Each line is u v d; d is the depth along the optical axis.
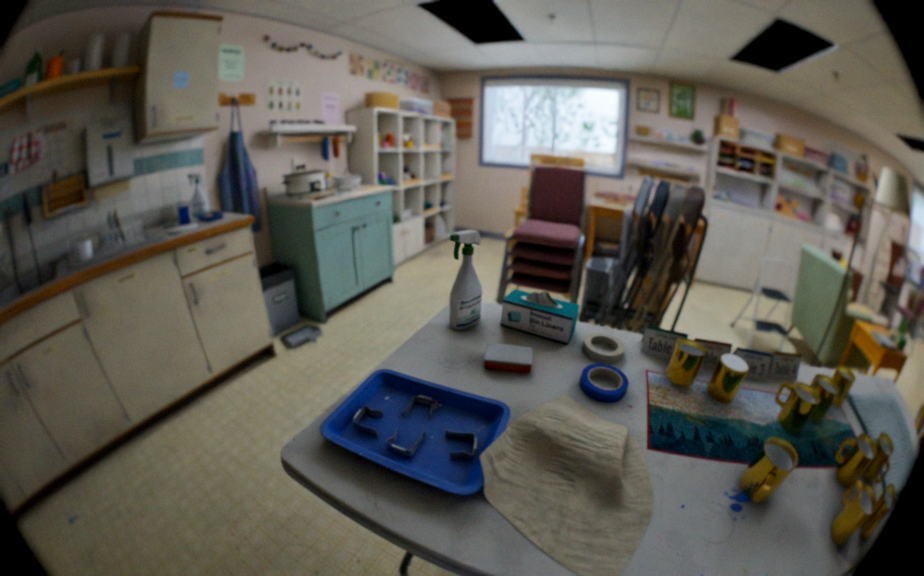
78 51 0.667
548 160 3.342
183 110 1.242
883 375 1.007
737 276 2.866
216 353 1.476
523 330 0.878
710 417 0.520
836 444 0.314
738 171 2.593
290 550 0.801
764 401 0.520
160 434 1.131
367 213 2.512
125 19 0.852
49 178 0.768
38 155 0.601
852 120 1.390
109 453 0.890
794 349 1.749
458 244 0.814
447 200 4.354
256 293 1.688
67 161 0.854
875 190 1.632
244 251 1.574
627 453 0.478
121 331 0.975
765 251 2.625
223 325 1.506
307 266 2.192
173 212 1.556
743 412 0.509
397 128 3.007
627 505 0.379
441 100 4.226
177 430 1.189
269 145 2.098
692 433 0.492
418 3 1.843
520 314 0.868
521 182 4.135
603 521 0.363
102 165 1.015
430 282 3.083
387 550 0.863
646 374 0.683
